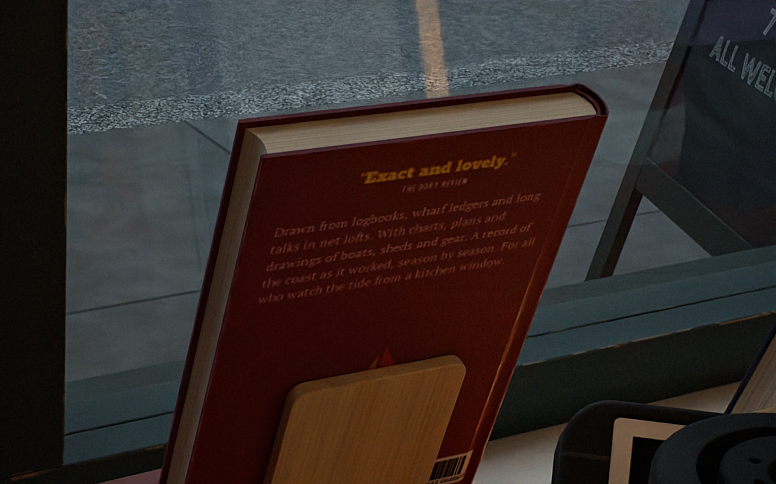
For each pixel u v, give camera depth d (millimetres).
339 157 730
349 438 844
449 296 821
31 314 1177
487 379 877
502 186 788
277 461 831
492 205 793
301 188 732
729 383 1558
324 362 811
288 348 793
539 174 794
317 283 774
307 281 770
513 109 782
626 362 1482
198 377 809
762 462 264
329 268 771
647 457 362
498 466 1401
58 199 1156
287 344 791
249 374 793
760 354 1042
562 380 1452
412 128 755
